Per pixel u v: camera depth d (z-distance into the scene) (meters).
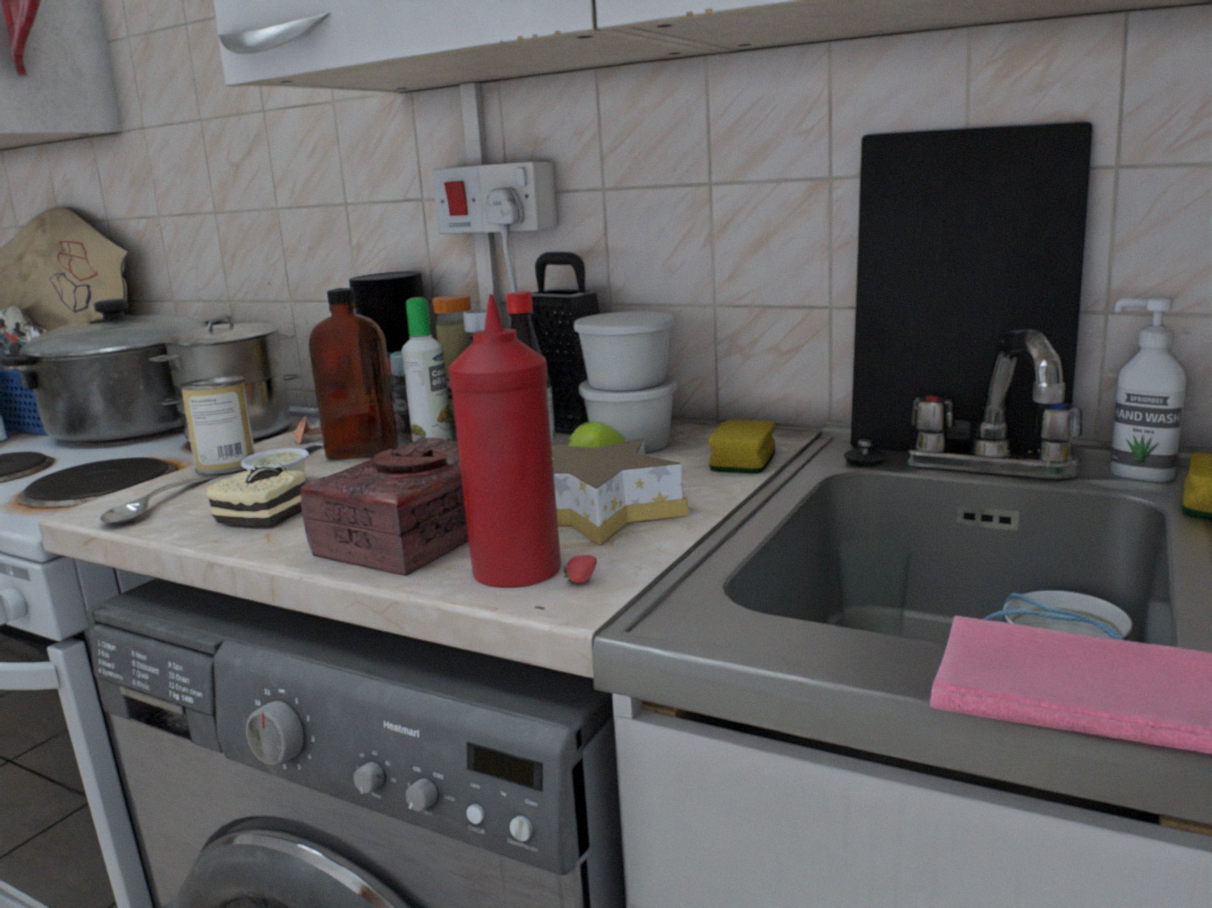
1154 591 0.860
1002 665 0.617
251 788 0.936
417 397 1.184
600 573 0.819
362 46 0.993
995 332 1.039
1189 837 0.566
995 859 0.621
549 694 0.776
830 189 1.115
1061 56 0.963
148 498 1.054
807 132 1.108
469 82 1.293
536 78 1.255
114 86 1.647
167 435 1.500
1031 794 0.680
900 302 1.083
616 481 0.905
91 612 0.992
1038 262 1.006
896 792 0.642
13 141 1.675
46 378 1.414
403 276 1.356
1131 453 0.965
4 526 1.112
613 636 0.706
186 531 0.984
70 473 1.281
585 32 0.881
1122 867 0.580
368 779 0.792
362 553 0.854
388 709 0.794
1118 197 0.975
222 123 1.547
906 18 0.925
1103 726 0.541
